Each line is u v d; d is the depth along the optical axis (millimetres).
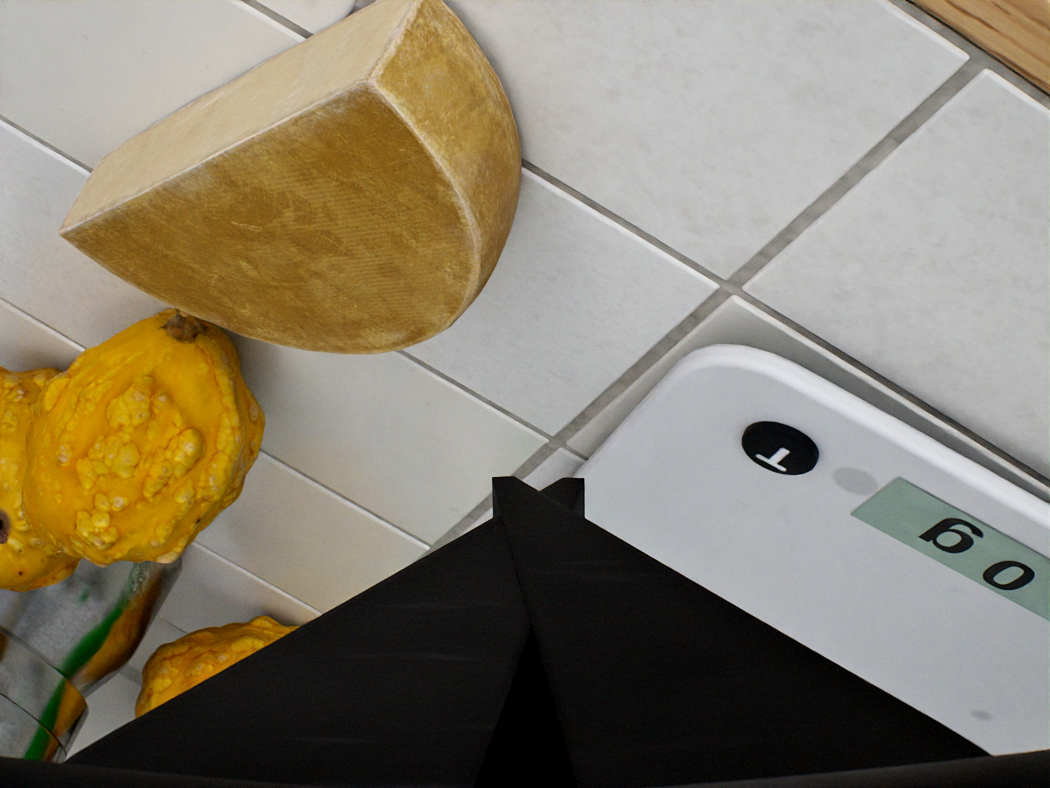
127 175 415
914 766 61
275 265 401
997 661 445
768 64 332
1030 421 389
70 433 467
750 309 397
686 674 86
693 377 393
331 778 75
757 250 379
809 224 367
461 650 90
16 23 416
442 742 79
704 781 74
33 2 406
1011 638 432
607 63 350
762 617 473
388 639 92
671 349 423
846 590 444
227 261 409
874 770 60
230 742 78
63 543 480
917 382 394
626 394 445
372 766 76
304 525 586
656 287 404
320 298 407
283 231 387
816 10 316
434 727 80
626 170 374
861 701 82
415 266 380
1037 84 309
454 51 347
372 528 567
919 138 332
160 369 471
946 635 444
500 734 82
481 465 505
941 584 424
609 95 357
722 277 391
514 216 389
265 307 422
